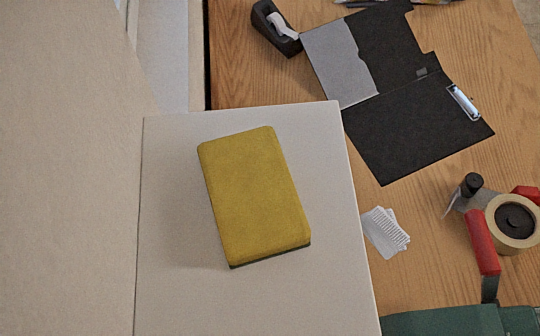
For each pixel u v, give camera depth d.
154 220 0.408
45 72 0.254
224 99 1.076
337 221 0.404
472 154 0.996
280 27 1.106
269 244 0.366
